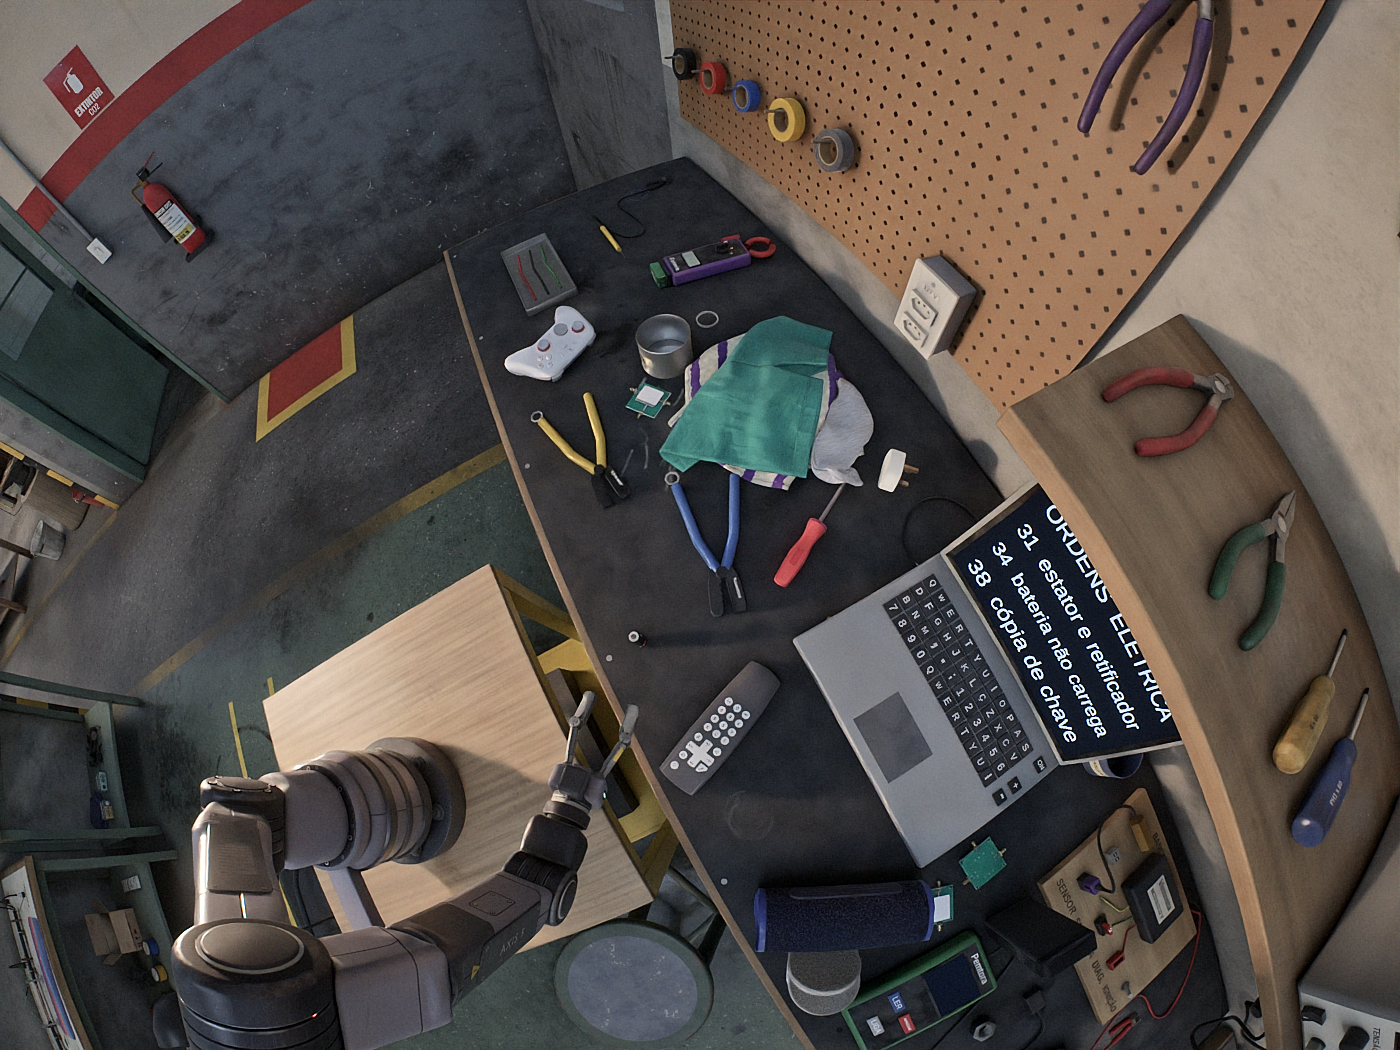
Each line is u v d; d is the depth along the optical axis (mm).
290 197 1428
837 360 734
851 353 738
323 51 989
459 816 624
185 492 1854
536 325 799
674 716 575
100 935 730
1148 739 370
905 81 376
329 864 423
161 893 1135
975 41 275
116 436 1717
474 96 1517
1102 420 244
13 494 2286
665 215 887
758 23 483
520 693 705
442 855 621
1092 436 241
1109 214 282
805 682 580
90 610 1665
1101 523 223
